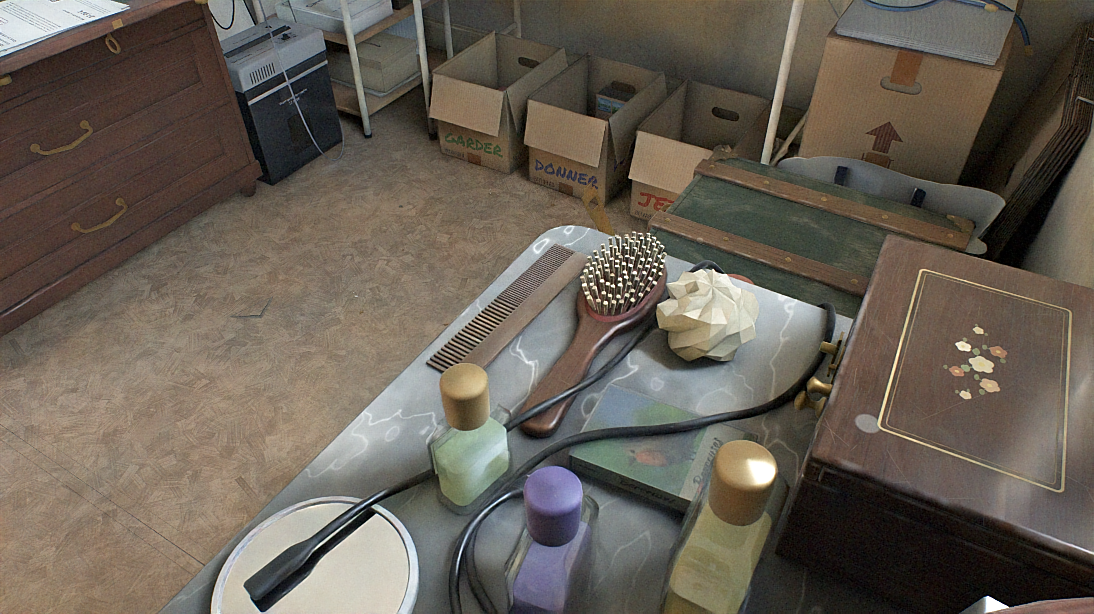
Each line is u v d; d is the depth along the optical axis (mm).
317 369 1750
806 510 414
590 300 585
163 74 1887
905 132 1686
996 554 368
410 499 488
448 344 586
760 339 593
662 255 626
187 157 2027
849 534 409
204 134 2040
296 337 1828
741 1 2319
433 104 2293
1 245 1688
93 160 1802
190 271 2013
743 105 2177
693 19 2431
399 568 442
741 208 1365
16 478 1533
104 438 1607
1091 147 1410
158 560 1399
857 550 414
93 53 1716
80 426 1631
